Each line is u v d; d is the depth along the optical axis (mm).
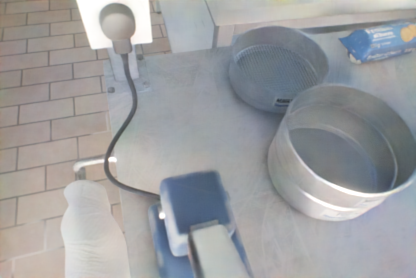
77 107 1495
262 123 453
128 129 430
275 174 379
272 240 360
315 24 658
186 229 235
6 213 1192
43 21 1823
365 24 1649
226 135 437
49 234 1160
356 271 347
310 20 645
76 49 1714
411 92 511
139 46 1763
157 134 429
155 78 487
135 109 436
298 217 377
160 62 507
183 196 249
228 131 441
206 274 190
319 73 490
